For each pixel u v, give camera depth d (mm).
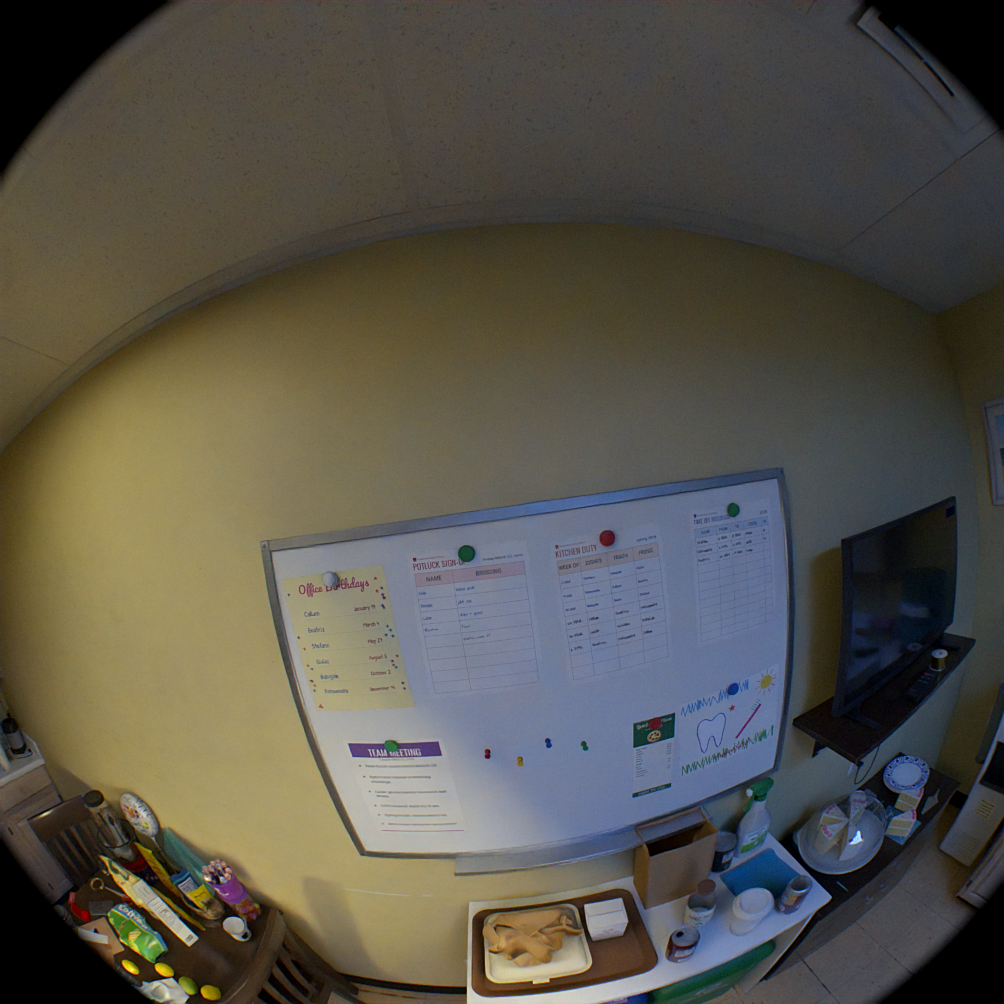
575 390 695
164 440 631
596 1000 266
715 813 687
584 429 693
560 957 384
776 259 752
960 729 704
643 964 348
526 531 665
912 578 600
